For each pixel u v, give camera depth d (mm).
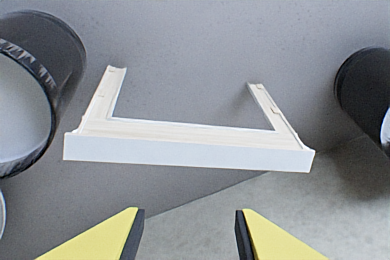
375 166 318
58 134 291
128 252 76
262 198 320
